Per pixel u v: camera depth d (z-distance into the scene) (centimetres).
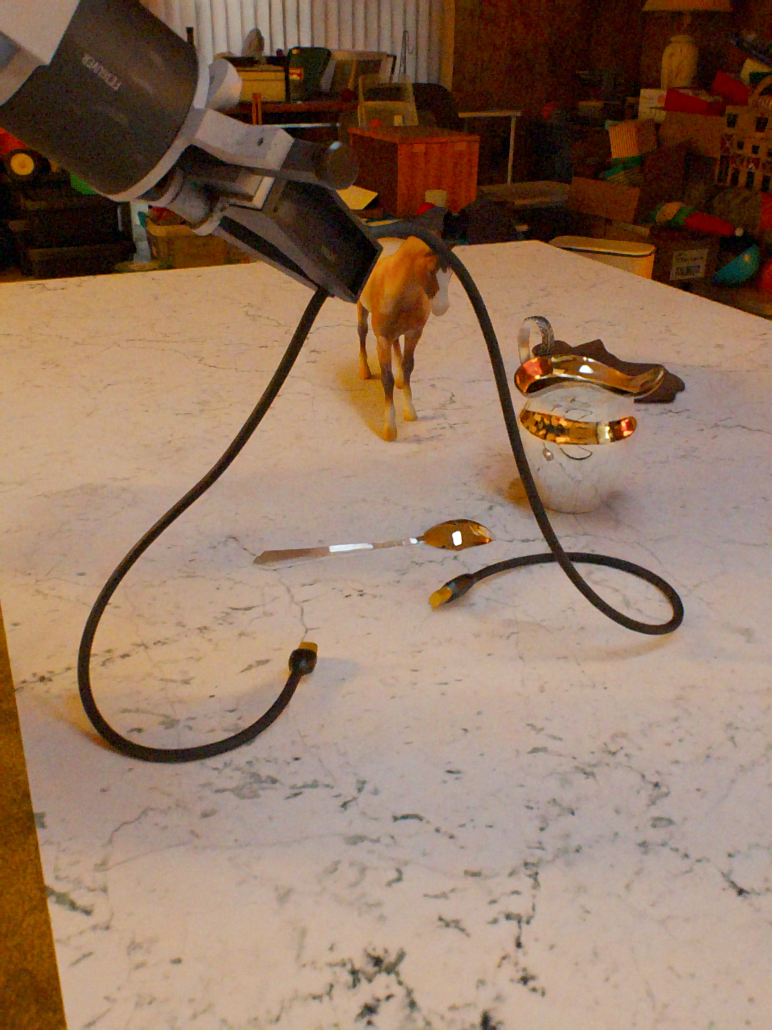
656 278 416.1
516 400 79.9
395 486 64.6
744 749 41.2
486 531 57.9
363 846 36.1
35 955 118.4
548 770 39.9
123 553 56.0
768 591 52.9
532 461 59.5
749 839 36.6
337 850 35.9
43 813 37.4
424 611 50.7
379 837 36.5
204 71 30.6
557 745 41.3
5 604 50.9
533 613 50.6
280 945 32.2
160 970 31.3
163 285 114.3
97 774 39.4
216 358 89.3
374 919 33.1
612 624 49.8
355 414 76.6
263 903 33.7
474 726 42.4
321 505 61.9
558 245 312.3
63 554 55.8
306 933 32.6
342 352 91.3
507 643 48.1
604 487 59.7
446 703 43.8
